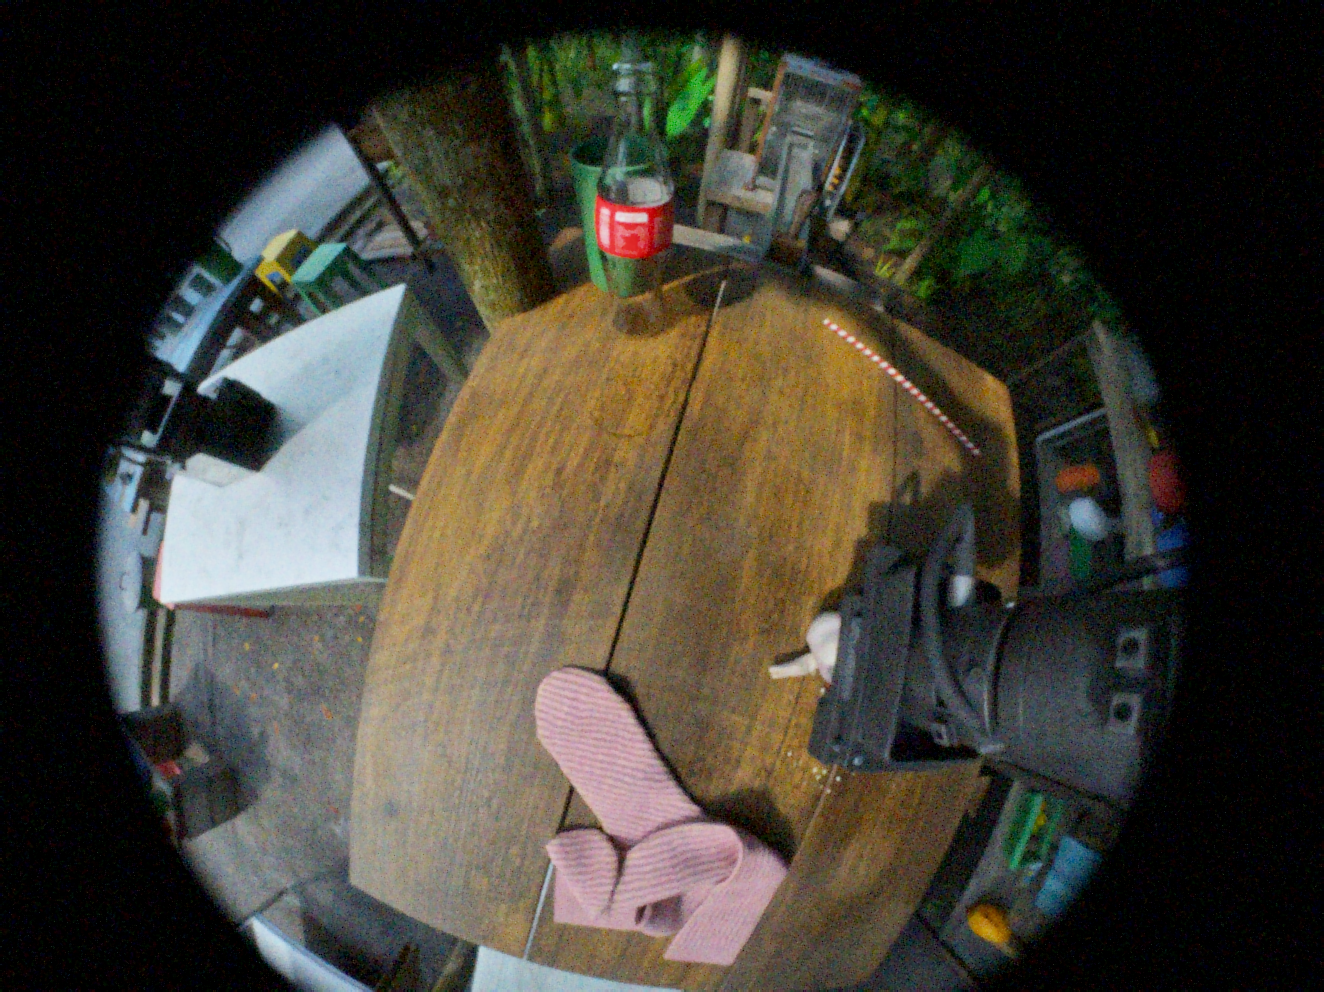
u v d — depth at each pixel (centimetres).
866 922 18.2
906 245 118.3
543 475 21.7
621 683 20.4
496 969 33.8
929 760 9.4
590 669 20.5
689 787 19.7
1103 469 125.3
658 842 17.8
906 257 124.0
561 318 23.2
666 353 23.0
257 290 55.2
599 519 21.5
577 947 17.9
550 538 21.3
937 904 95.8
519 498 21.5
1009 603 7.0
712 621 20.9
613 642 20.8
